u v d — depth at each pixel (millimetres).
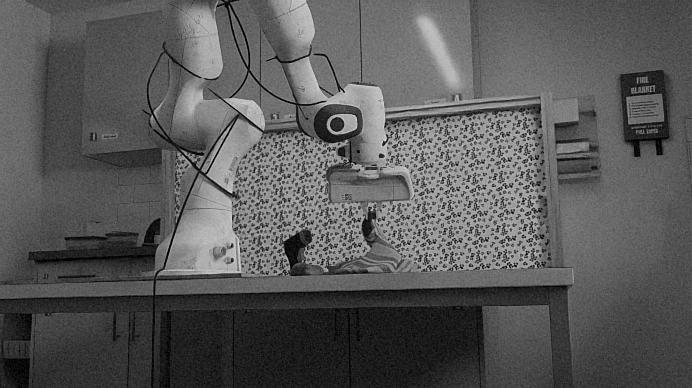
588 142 3035
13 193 3772
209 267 1379
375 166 1675
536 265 2360
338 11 3208
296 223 2637
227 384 2830
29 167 3899
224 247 1400
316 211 2620
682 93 3020
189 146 1499
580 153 3029
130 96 3491
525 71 3240
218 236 1419
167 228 2752
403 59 3079
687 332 2885
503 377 3080
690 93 3010
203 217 1433
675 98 3026
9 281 3604
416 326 2631
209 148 1457
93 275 3045
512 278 1120
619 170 3054
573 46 3189
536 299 1114
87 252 3075
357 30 3166
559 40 3212
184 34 1404
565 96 3169
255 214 2692
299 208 2642
